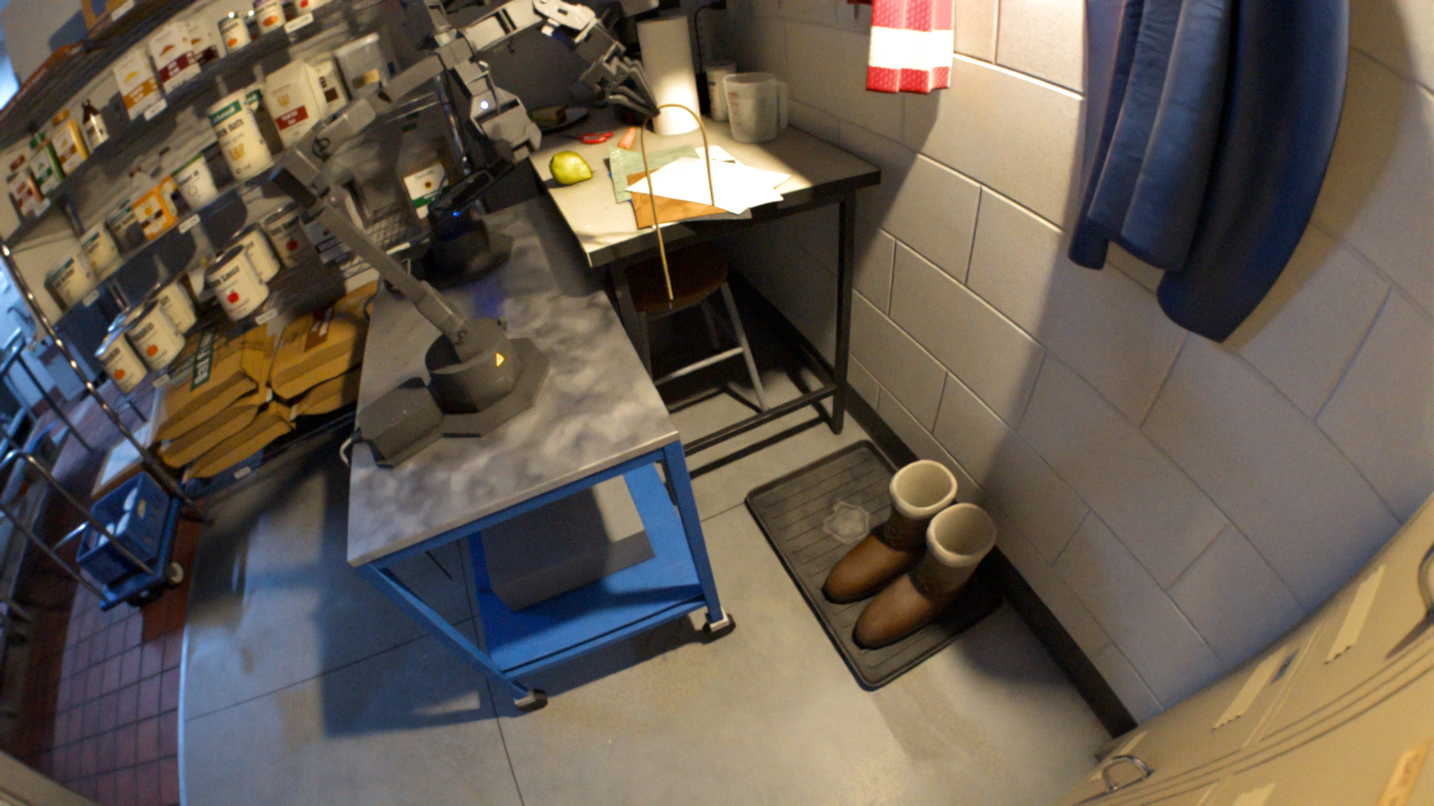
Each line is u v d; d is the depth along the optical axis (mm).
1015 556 1085
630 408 735
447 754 1024
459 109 1557
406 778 980
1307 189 297
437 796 955
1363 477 339
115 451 1368
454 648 819
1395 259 242
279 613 1283
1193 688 662
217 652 1186
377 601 1304
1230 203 372
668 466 735
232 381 1322
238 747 988
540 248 1086
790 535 1336
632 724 1065
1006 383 939
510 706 1103
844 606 1194
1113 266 627
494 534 1038
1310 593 430
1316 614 383
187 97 1016
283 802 903
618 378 778
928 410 1217
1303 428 415
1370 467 328
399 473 700
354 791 948
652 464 1275
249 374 1341
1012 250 798
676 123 1199
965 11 634
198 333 1279
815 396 1393
